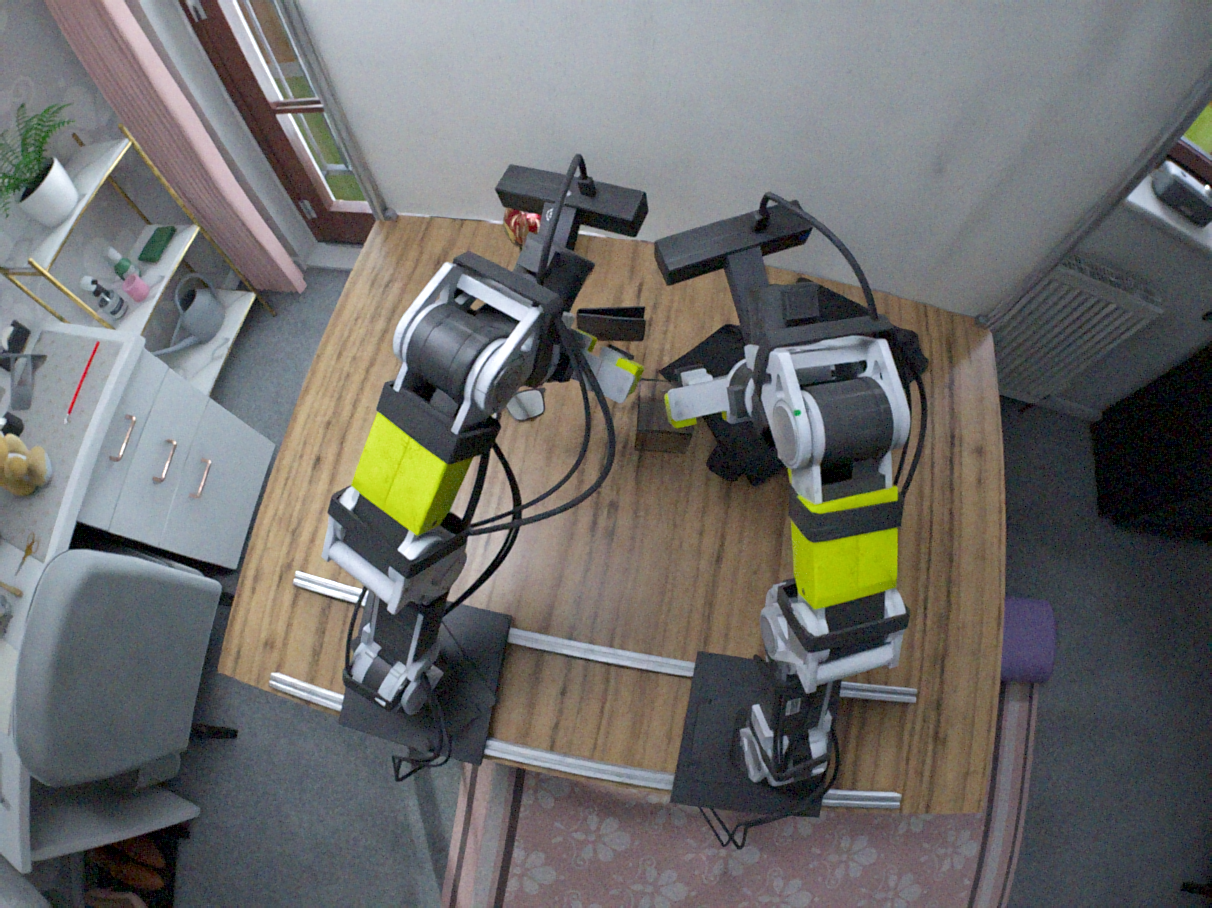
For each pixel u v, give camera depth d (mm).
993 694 714
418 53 642
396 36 615
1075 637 1460
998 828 1270
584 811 1323
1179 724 1329
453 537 419
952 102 555
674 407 509
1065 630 1469
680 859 1280
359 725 676
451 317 354
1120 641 1447
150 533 1091
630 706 718
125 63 844
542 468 824
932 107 574
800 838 1293
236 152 1340
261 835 1258
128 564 896
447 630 713
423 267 940
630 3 542
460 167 853
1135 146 493
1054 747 1347
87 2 652
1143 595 1496
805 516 358
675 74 630
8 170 798
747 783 652
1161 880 1120
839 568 362
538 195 428
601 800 1333
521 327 350
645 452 833
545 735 704
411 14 582
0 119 708
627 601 764
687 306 916
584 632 750
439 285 363
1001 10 419
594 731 706
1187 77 363
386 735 673
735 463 818
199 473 1249
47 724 636
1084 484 1631
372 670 545
